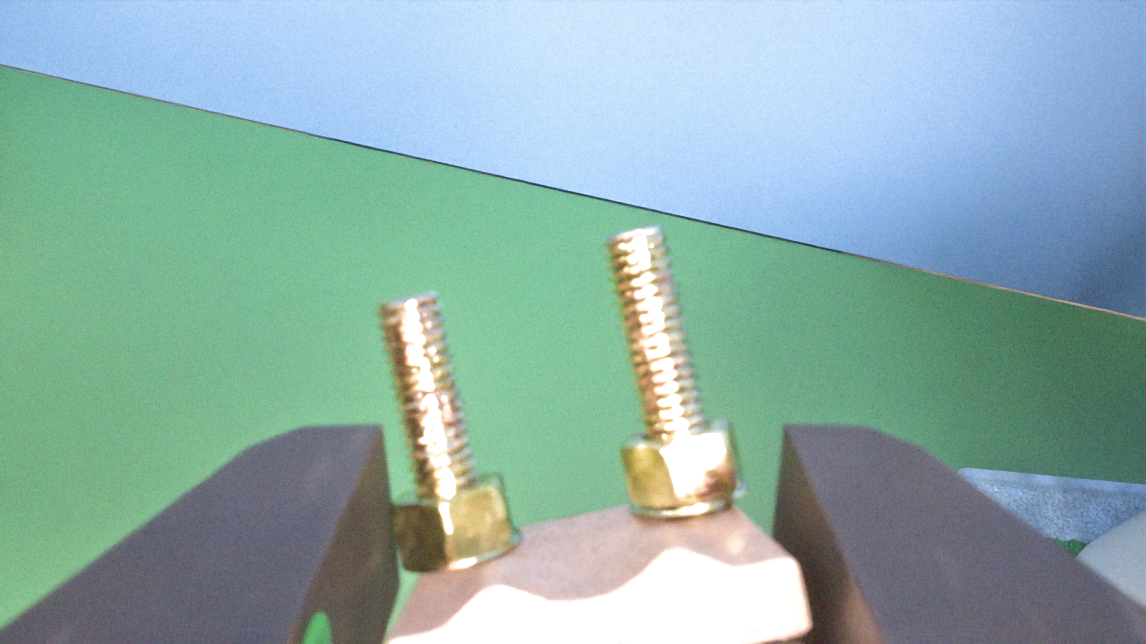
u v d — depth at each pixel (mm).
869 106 380
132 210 502
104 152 520
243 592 71
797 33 352
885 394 457
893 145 400
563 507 428
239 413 448
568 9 373
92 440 440
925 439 447
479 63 422
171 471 434
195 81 506
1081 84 338
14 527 421
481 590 79
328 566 77
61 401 449
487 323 473
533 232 499
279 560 75
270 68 473
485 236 497
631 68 397
